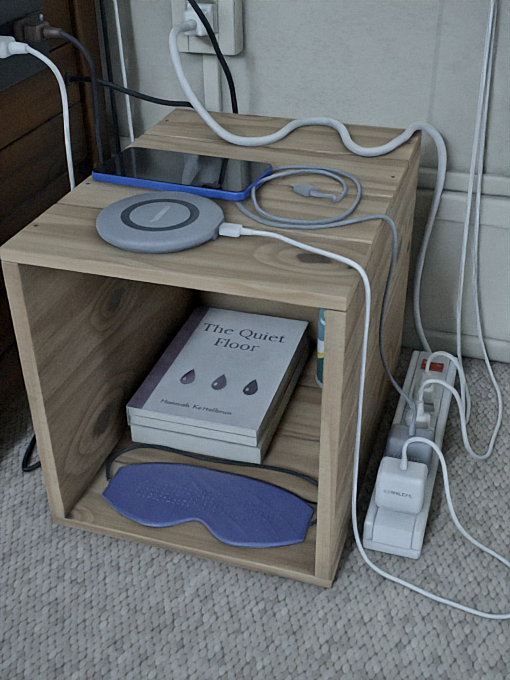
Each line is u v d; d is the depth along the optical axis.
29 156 0.844
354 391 0.668
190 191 0.705
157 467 0.834
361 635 0.681
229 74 0.864
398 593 0.717
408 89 0.887
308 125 0.863
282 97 0.934
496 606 0.704
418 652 0.667
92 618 0.698
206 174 0.723
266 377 0.889
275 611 0.702
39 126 0.857
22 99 0.816
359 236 0.643
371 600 0.711
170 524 0.769
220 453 0.847
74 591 0.722
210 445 0.845
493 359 1.006
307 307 0.991
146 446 0.862
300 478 0.823
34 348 0.678
